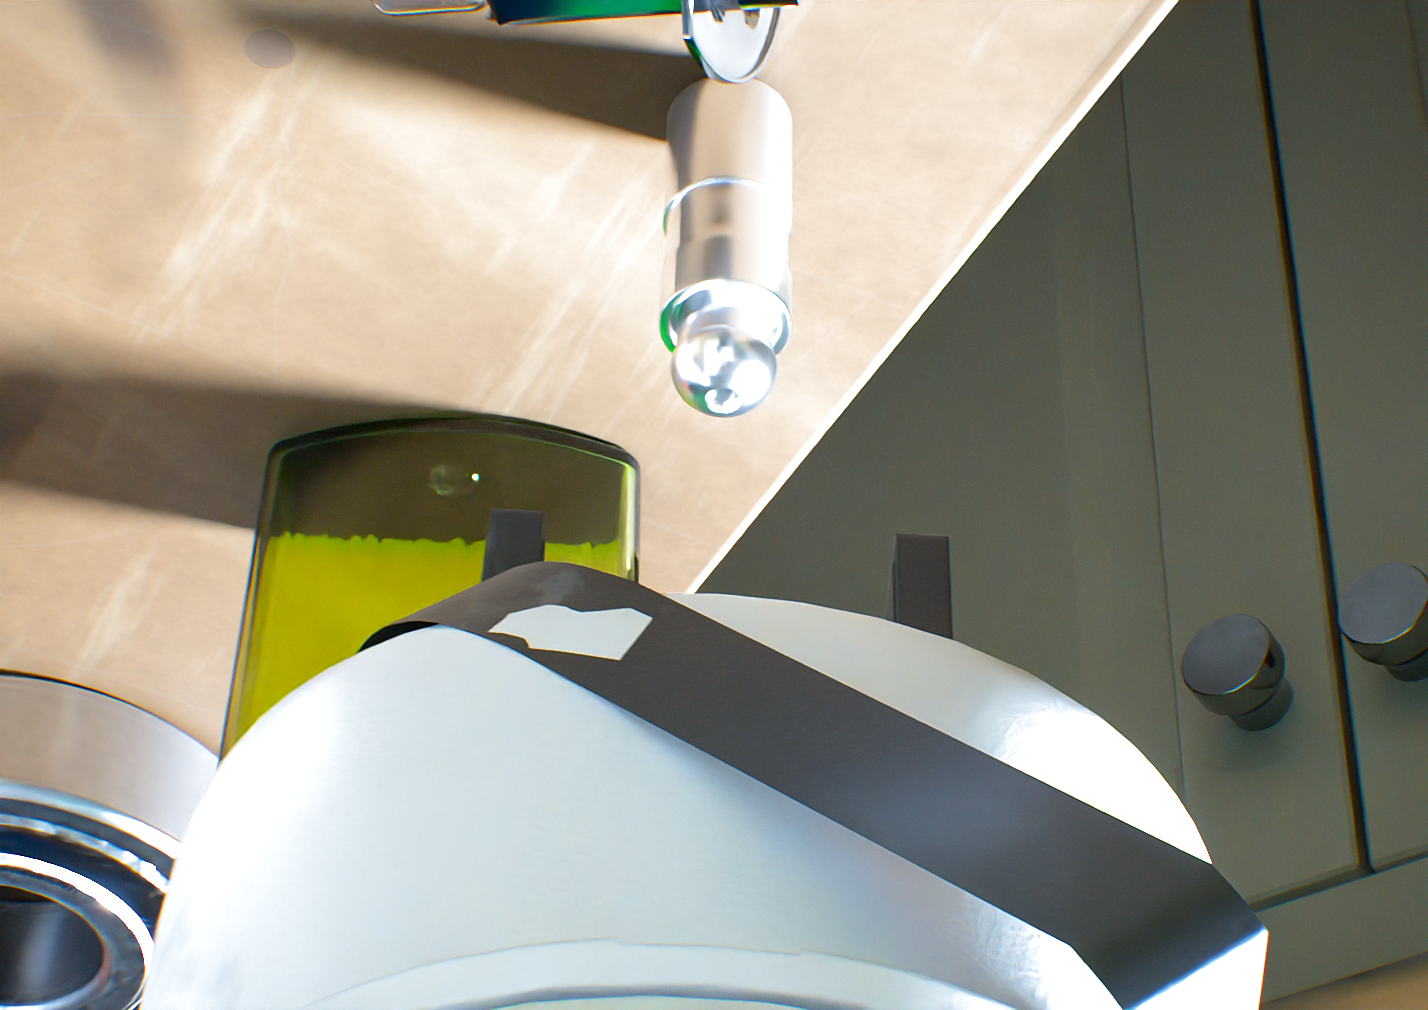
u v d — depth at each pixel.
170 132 0.340
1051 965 0.223
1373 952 1.018
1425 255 1.170
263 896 0.230
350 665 0.248
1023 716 0.243
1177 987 0.203
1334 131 1.229
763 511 1.267
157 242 0.350
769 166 0.324
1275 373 1.174
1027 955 0.222
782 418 0.367
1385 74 1.232
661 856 0.222
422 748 0.235
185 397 0.366
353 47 0.331
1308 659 1.094
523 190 0.344
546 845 0.224
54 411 0.368
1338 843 1.046
